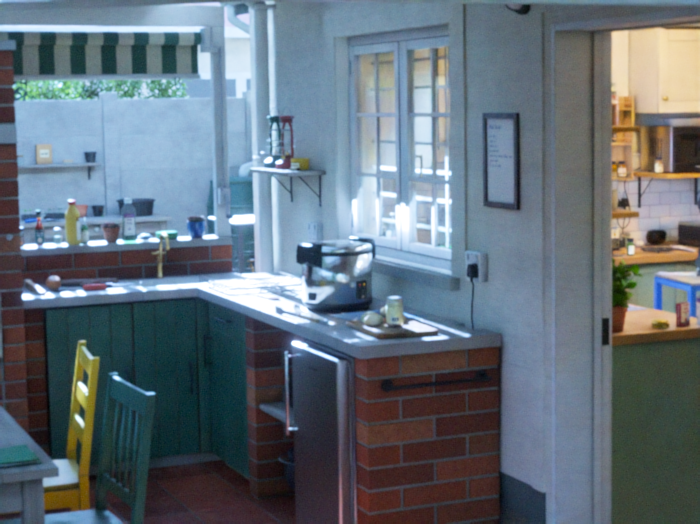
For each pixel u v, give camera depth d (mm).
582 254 5178
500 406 5572
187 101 12785
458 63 5697
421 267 6171
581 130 5128
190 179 12862
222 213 7659
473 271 5582
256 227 8055
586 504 5285
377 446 5361
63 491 5134
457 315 5860
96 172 12522
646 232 8743
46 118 12308
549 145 5125
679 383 5566
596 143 5146
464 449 5504
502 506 5588
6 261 6638
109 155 12507
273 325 6119
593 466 5273
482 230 5621
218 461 7270
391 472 5390
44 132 12312
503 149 5416
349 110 6904
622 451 5490
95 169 12515
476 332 5535
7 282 6648
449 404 5461
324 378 5526
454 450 5487
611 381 5440
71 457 5514
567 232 5145
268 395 6512
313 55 7125
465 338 5443
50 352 6865
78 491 5150
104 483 4784
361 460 5402
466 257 5663
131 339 7016
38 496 4197
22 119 12229
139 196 12692
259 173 7647
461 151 5718
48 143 12334
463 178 5716
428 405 5425
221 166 7632
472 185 5675
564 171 5116
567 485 5245
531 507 5381
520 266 5365
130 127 12604
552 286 5163
